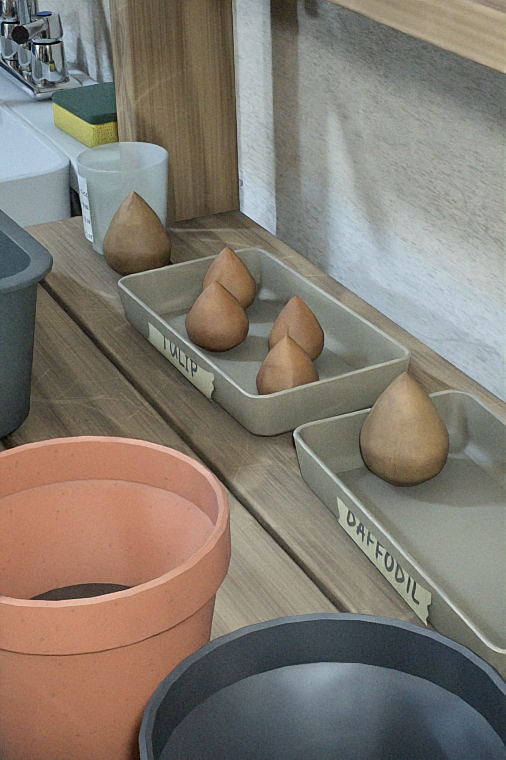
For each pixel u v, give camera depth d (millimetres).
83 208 1092
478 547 741
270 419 841
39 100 1464
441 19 493
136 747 587
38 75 1465
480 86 904
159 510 637
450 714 510
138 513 642
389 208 1042
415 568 680
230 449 844
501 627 682
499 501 778
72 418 882
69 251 1114
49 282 1065
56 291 1051
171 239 1129
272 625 518
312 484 787
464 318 984
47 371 938
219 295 929
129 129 1126
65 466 643
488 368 971
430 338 1031
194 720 507
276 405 837
